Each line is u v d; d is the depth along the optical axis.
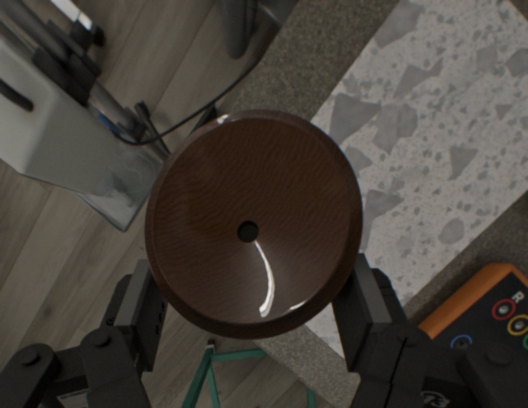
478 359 0.076
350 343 0.102
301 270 0.096
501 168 0.384
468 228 0.408
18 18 0.380
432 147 0.383
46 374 0.085
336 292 0.098
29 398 0.079
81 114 0.470
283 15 0.892
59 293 1.445
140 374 0.103
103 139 0.553
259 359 1.455
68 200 1.304
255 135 0.092
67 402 0.095
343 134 0.388
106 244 1.349
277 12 0.891
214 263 0.102
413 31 0.350
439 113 0.372
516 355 0.076
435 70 0.360
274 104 0.385
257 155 0.094
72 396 0.093
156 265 0.107
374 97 0.373
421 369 0.075
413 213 0.409
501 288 0.387
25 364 0.085
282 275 0.098
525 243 0.409
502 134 0.373
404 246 0.423
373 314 0.089
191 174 0.097
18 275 1.436
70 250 1.373
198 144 0.094
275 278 0.099
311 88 0.377
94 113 0.757
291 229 0.097
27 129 0.427
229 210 0.101
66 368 0.091
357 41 0.359
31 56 0.940
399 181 0.398
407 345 0.080
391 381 0.074
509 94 0.360
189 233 0.101
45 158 0.467
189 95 1.141
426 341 0.081
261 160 0.094
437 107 0.370
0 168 1.290
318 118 0.385
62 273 1.412
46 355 0.087
